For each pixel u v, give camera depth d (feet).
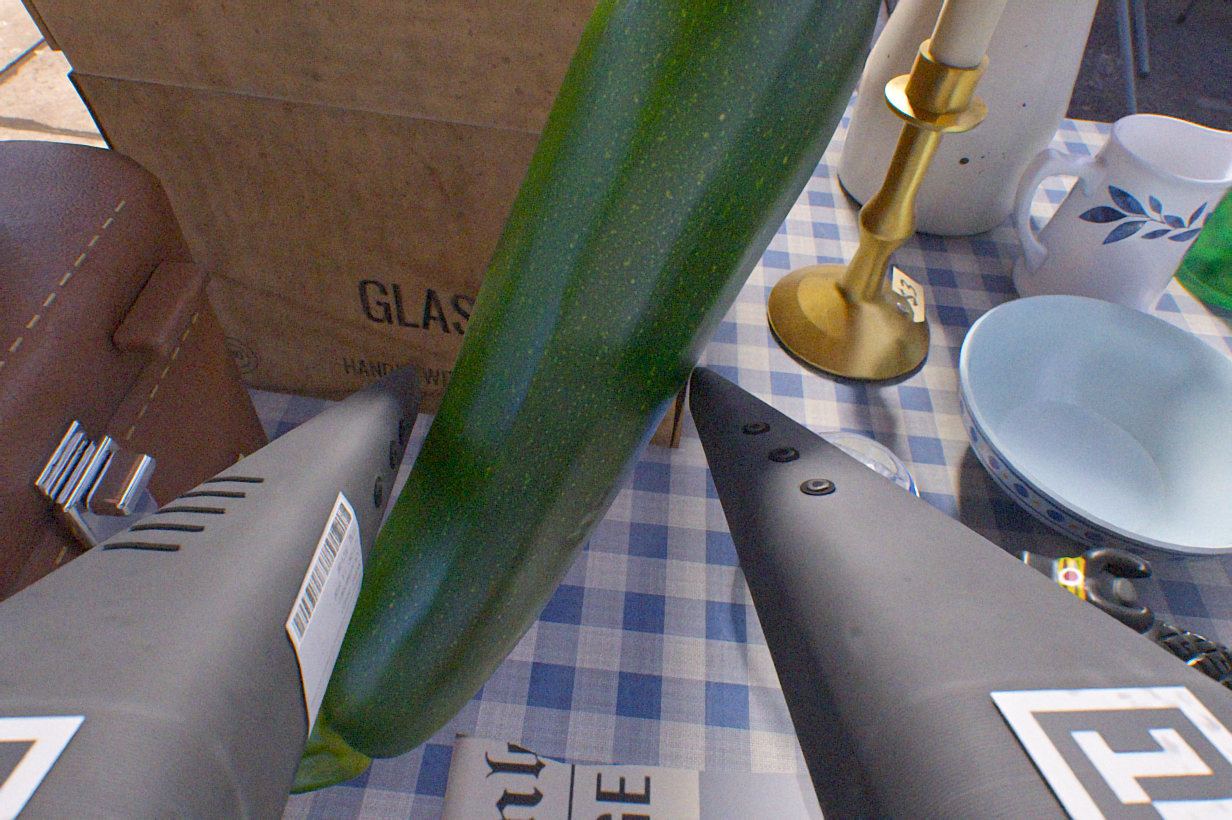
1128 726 0.218
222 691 0.239
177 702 0.226
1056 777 0.202
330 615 0.324
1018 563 0.304
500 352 0.469
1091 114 7.179
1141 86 7.615
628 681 0.952
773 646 0.340
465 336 0.499
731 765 0.898
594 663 0.963
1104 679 0.235
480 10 0.715
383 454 0.429
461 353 0.498
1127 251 1.300
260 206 0.949
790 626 0.315
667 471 1.158
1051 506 1.010
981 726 0.221
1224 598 1.087
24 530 0.549
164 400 0.715
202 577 0.278
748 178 0.448
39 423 0.555
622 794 0.869
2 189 0.667
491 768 0.876
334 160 0.885
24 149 0.705
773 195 0.463
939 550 0.308
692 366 0.510
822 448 0.408
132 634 0.245
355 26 0.745
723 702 0.944
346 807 0.841
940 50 1.015
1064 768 0.205
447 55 0.758
